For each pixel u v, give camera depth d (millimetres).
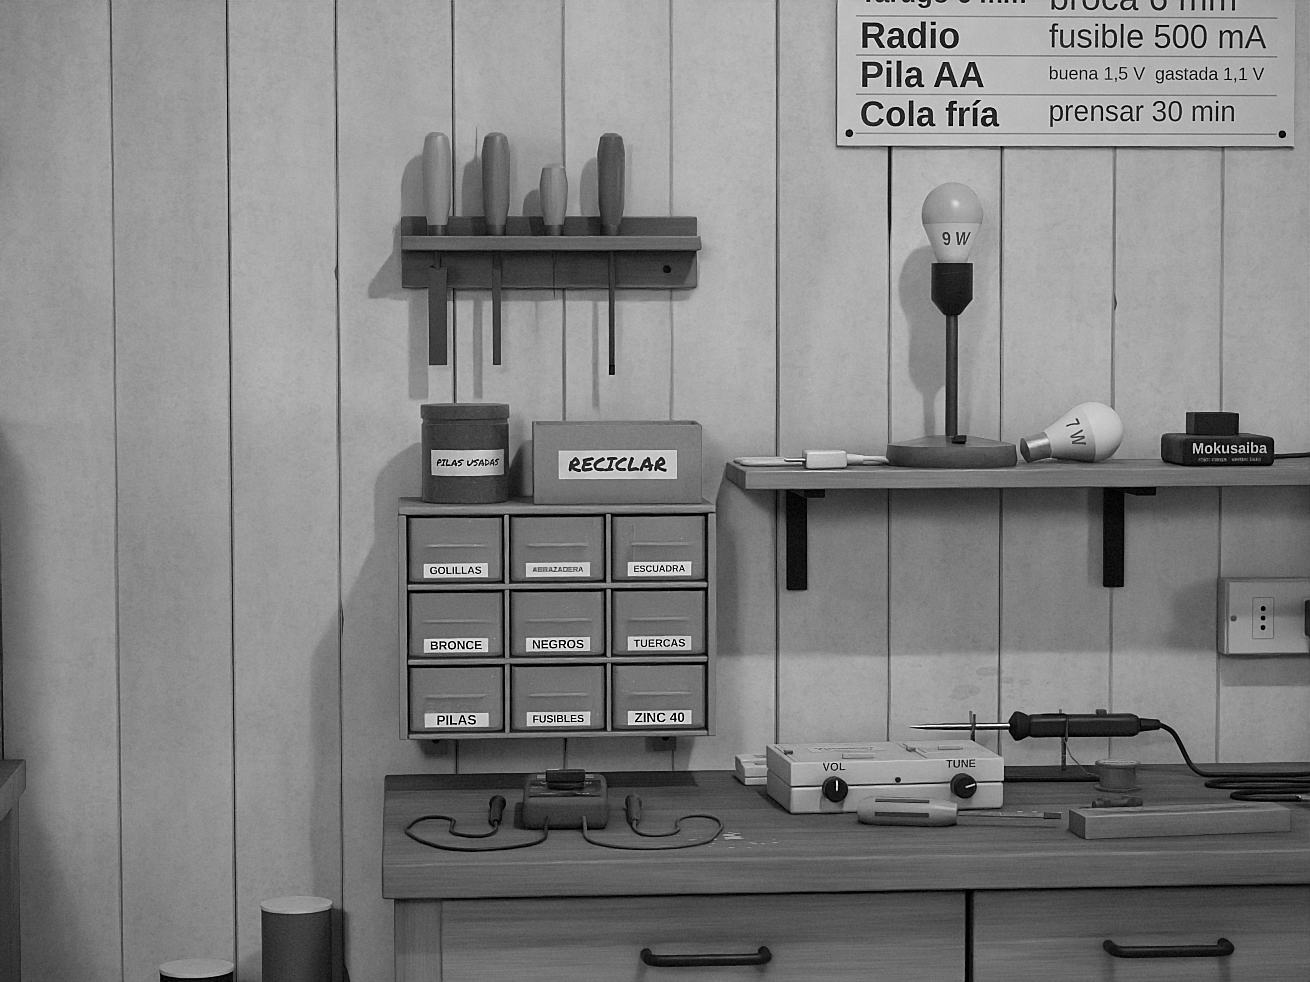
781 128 3112
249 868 3114
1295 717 3190
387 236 3088
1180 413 3162
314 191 3079
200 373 3081
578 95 3094
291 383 3089
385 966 3131
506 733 2972
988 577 3157
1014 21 3118
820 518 3139
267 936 3017
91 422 3076
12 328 3064
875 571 3147
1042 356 3147
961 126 3120
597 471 2983
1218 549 3175
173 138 3065
